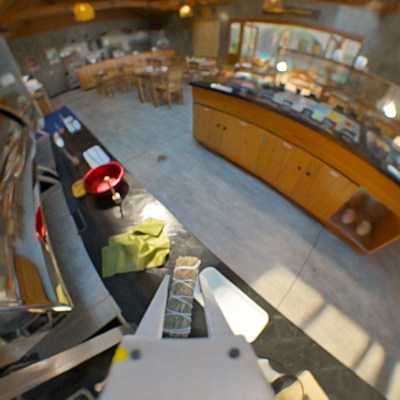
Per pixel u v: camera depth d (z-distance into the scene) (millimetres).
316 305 999
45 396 173
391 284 988
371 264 1144
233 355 59
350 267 1155
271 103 1138
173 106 3198
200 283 178
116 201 514
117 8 4670
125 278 376
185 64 3898
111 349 270
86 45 5137
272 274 1181
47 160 620
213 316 117
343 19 2079
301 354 259
